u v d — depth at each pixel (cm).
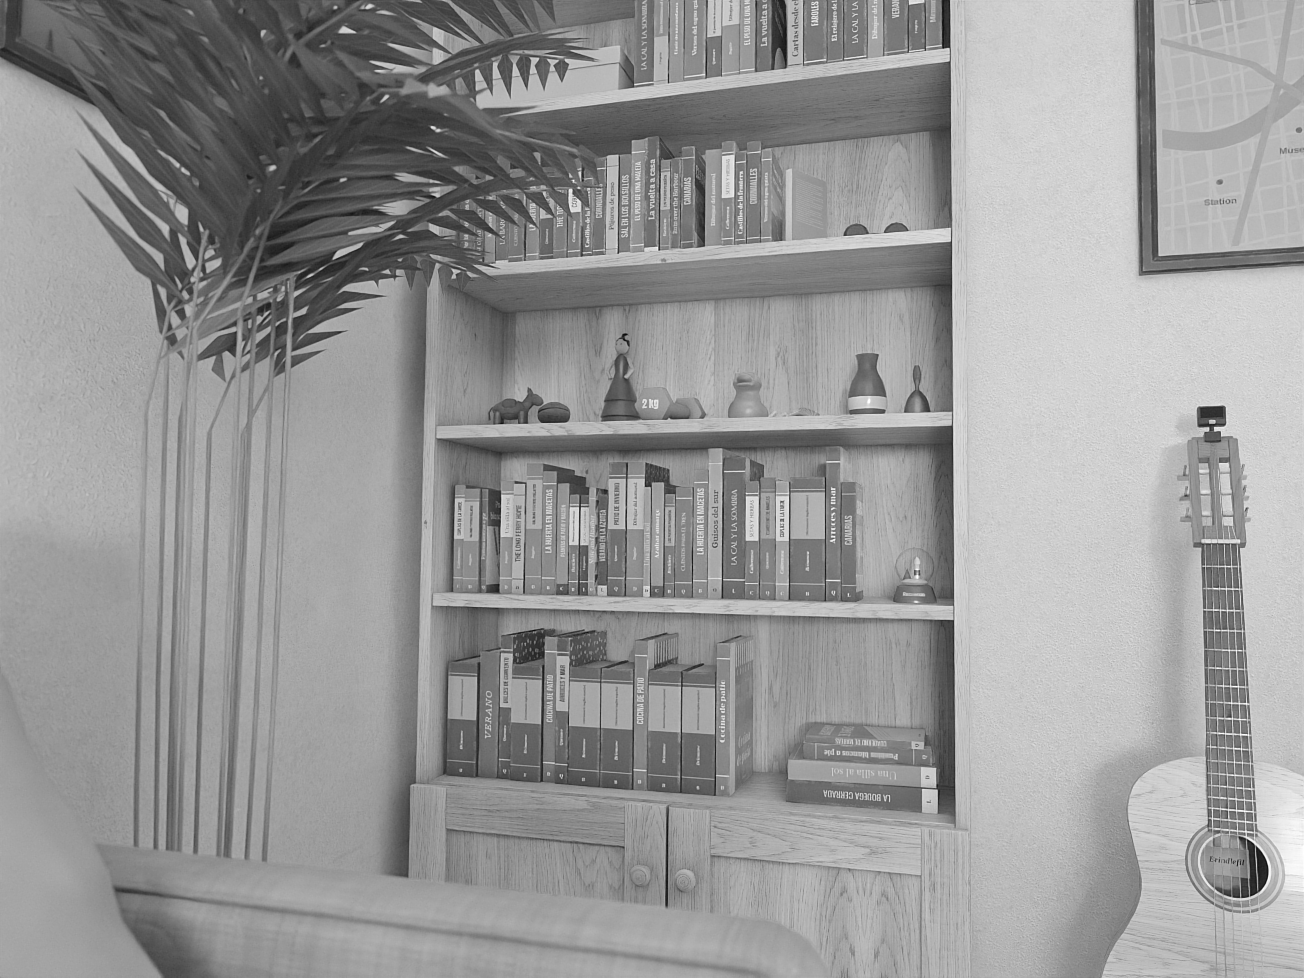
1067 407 183.9
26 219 116.0
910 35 171.2
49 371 118.8
